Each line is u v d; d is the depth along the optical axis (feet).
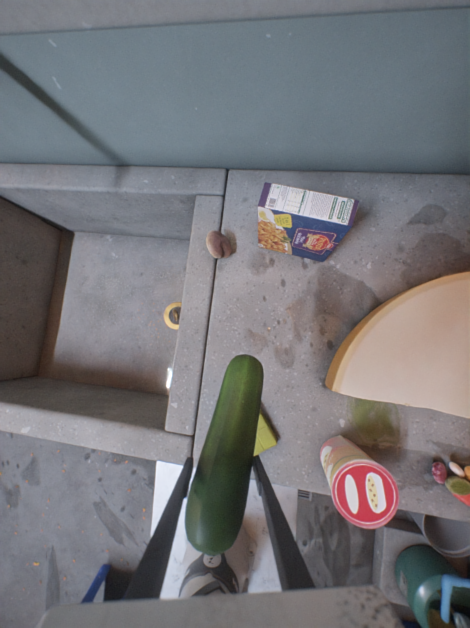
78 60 0.963
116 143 1.383
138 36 0.859
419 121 1.047
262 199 0.967
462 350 0.926
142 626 0.186
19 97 1.160
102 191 1.573
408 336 0.953
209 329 1.395
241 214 1.421
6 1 0.812
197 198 1.466
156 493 1.886
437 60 0.827
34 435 1.475
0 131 1.396
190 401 1.368
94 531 4.032
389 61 0.846
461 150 1.164
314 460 1.261
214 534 0.459
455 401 0.915
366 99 0.982
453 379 0.922
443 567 2.865
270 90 0.991
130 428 1.404
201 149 1.353
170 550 0.361
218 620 0.190
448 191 1.286
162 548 0.331
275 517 0.390
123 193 1.565
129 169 1.538
